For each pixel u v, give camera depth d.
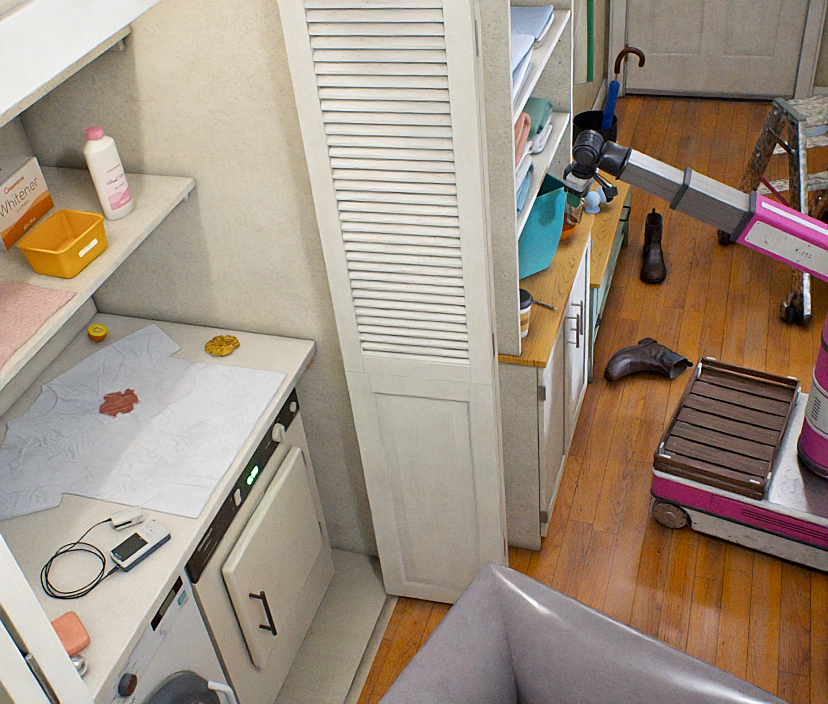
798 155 3.556
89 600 1.944
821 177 3.641
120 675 1.909
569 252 2.922
